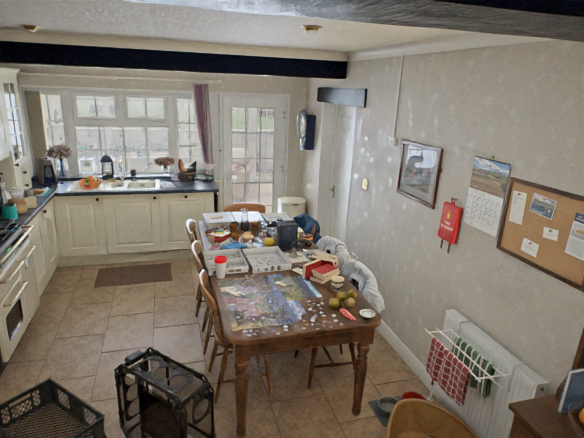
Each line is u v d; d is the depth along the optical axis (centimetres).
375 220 387.8
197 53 389.5
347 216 448.4
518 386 221.0
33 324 376.6
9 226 344.6
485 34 239.9
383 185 370.4
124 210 486.1
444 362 239.9
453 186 279.6
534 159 217.0
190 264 514.3
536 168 216.1
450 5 45.9
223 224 411.6
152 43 374.6
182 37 338.8
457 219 271.9
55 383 280.8
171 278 474.9
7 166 422.5
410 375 329.9
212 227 408.8
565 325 204.2
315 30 245.0
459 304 279.4
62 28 310.3
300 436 268.1
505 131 234.7
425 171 307.1
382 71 362.7
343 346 363.5
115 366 326.1
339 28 250.7
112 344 353.0
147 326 381.0
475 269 263.1
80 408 269.2
